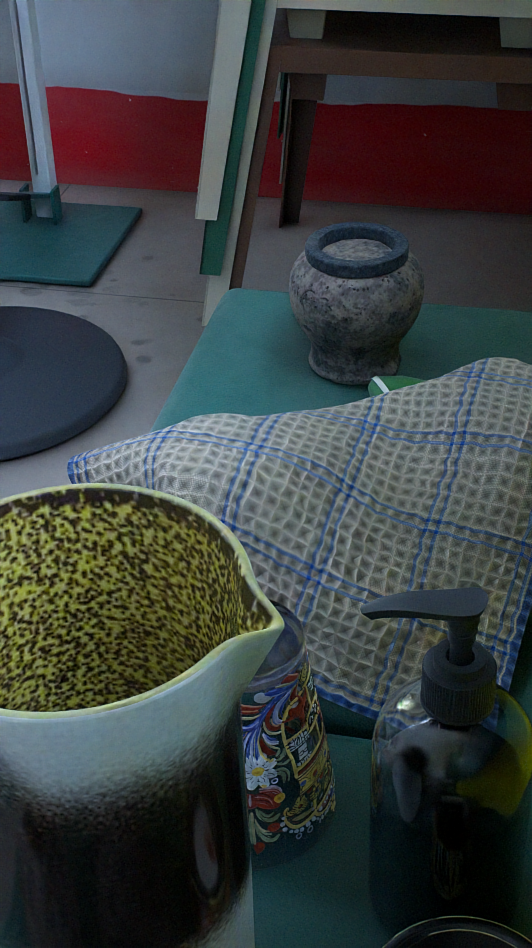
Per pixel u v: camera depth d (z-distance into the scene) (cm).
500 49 164.0
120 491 47.6
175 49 226.8
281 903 63.1
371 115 225.8
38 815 41.7
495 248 219.3
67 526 48.3
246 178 173.7
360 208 233.4
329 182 234.2
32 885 43.8
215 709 42.0
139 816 42.3
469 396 79.5
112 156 240.3
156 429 97.0
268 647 42.4
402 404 80.6
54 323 194.7
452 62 162.7
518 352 104.3
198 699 40.7
